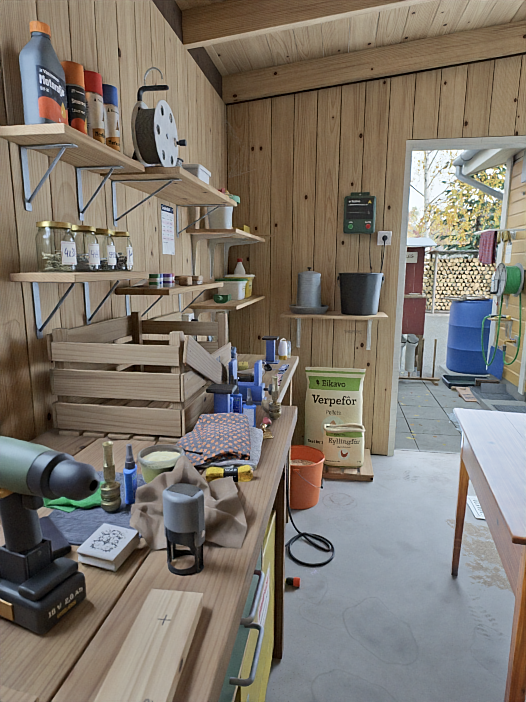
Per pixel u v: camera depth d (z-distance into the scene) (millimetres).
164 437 1156
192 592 594
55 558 687
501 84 2710
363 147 2902
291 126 2944
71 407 1176
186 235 2299
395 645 1618
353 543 2213
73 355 1148
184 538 647
